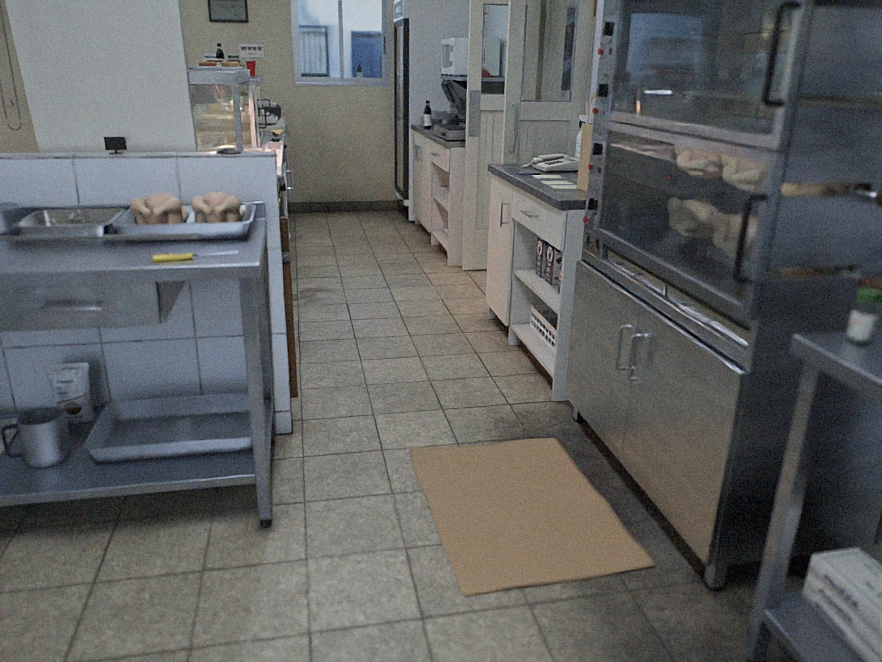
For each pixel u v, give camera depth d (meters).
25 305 1.889
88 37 2.288
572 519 2.325
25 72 2.303
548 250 3.395
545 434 2.873
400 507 2.382
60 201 2.378
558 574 2.069
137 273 1.891
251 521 2.294
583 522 2.312
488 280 4.049
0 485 2.108
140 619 1.882
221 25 6.337
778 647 1.828
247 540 2.202
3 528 2.234
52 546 2.157
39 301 1.893
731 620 1.916
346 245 5.790
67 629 1.843
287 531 2.249
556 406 3.111
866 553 1.670
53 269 1.858
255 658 1.767
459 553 2.151
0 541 2.174
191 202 2.227
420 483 2.510
